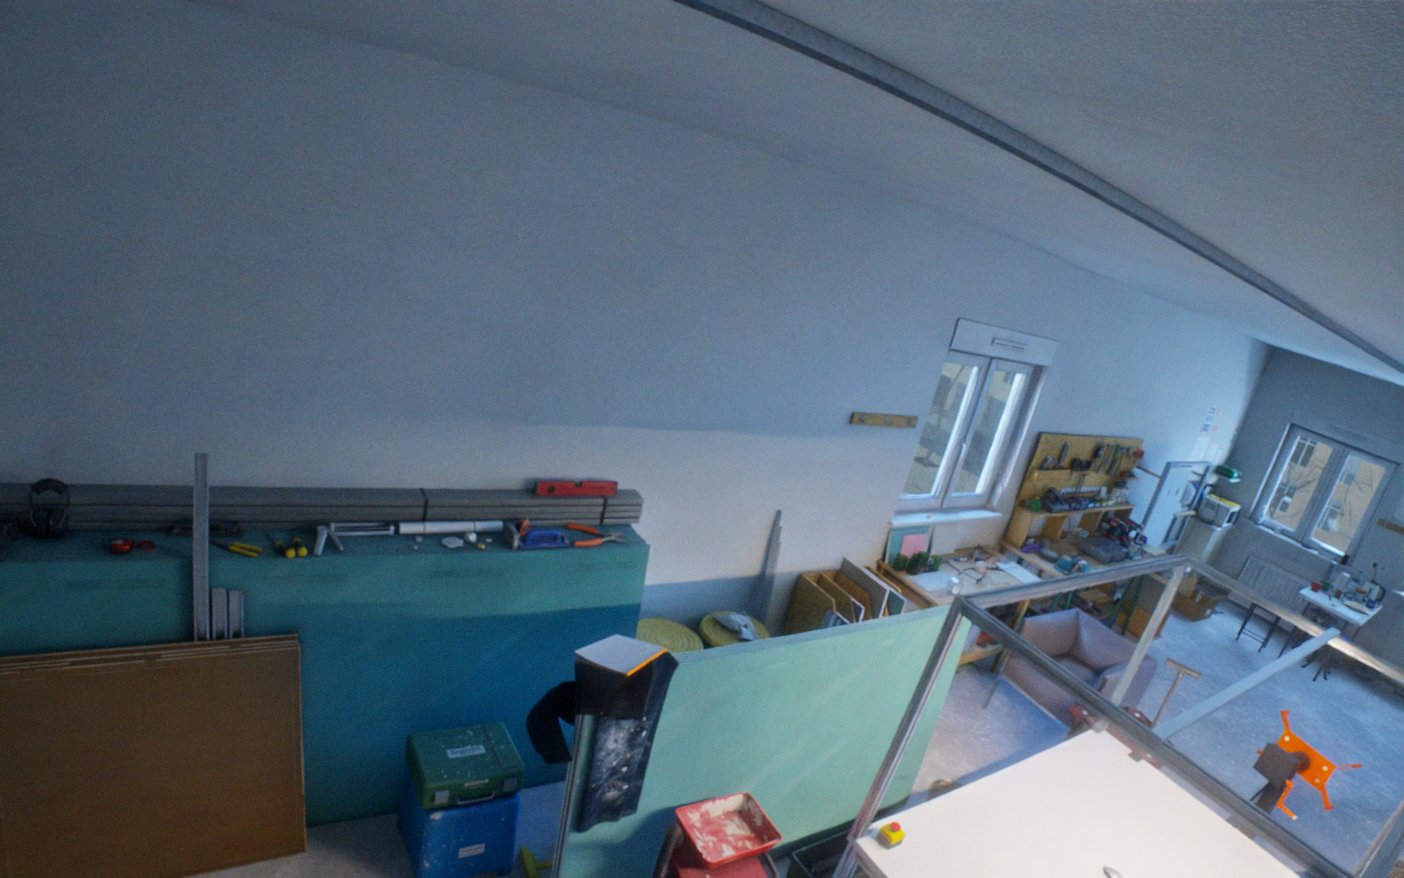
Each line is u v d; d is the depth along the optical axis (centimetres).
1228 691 190.7
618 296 311.8
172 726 224.9
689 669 247.8
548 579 304.3
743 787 283.6
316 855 258.2
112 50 189.8
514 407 305.3
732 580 410.4
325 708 262.8
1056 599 522.0
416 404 282.5
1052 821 270.0
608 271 305.1
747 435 377.0
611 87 217.4
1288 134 74.2
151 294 219.0
